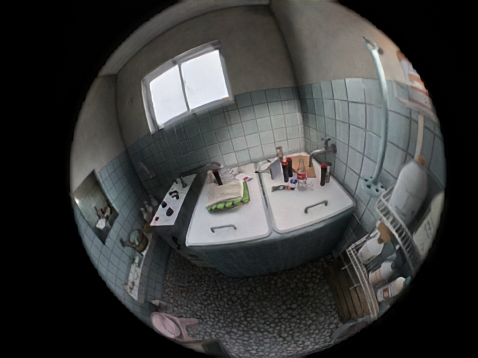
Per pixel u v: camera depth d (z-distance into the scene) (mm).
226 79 810
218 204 671
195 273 821
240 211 628
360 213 466
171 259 936
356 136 420
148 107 726
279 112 899
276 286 682
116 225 478
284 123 946
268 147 1032
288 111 900
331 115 556
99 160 380
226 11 302
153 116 801
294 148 1061
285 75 750
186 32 379
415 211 95
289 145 1043
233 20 401
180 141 901
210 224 580
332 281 540
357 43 130
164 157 942
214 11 270
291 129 976
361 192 454
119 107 539
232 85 758
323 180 630
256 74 733
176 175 1042
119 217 554
